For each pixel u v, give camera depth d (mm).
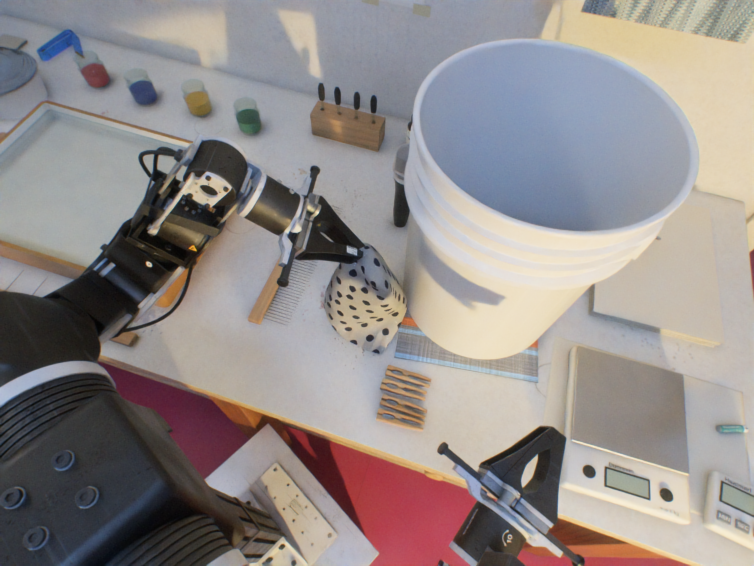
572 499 655
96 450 298
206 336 757
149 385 1572
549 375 746
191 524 317
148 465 295
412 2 825
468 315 625
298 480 1003
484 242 481
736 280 852
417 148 512
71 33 1106
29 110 988
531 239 448
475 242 489
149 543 294
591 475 650
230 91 1059
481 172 749
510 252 475
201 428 1508
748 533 623
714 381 752
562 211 736
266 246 850
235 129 999
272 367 735
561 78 601
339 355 749
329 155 972
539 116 653
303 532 954
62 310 416
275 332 765
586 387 708
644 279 824
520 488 459
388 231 878
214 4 955
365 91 1012
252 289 804
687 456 663
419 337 768
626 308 792
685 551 629
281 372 731
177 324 765
